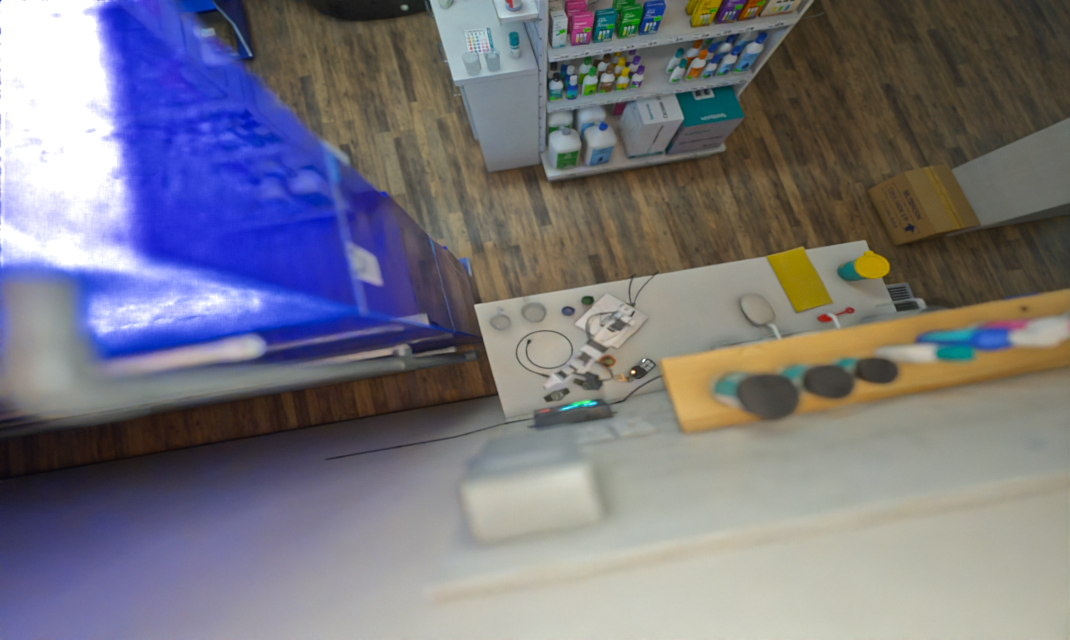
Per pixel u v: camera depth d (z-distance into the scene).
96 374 0.236
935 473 0.362
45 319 0.223
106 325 0.370
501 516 0.373
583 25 1.296
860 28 2.340
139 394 0.257
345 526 0.512
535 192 2.186
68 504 0.983
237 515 0.643
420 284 0.910
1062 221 2.154
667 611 0.260
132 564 0.505
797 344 0.658
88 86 0.244
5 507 1.095
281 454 1.210
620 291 1.182
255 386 0.371
